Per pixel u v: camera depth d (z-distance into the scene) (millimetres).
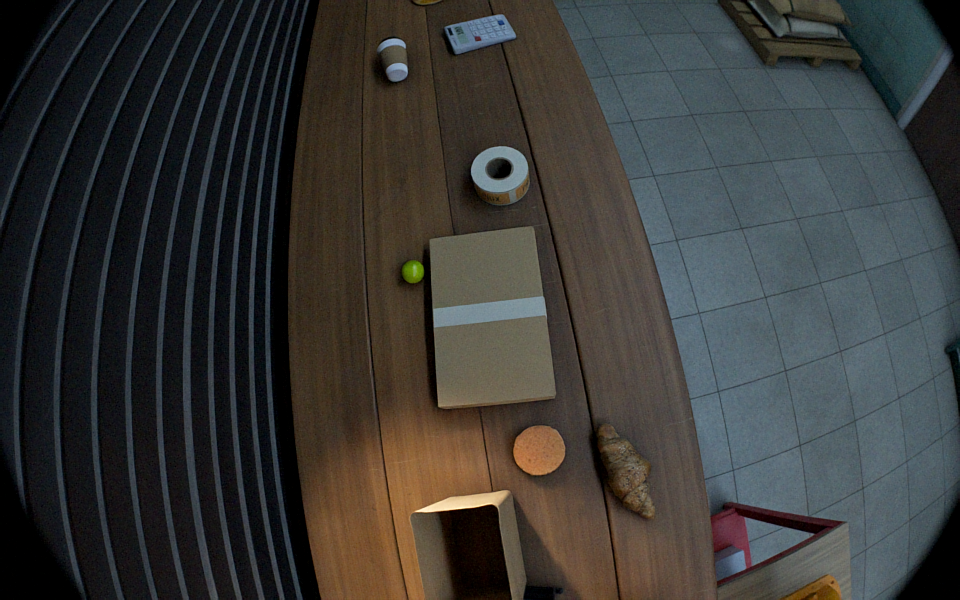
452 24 1020
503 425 690
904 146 1750
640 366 695
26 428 275
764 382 1494
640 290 737
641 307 727
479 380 689
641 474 597
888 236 1600
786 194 1741
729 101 1943
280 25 1139
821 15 1717
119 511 384
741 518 1210
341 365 753
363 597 608
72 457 337
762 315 1582
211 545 541
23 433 266
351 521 658
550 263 772
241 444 724
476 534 634
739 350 1551
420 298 778
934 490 1140
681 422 656
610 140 844
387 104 943
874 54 1790
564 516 630
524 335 705
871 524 1186
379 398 726
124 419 452
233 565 558
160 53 594
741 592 641
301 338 779
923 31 1266
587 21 2225
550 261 774
